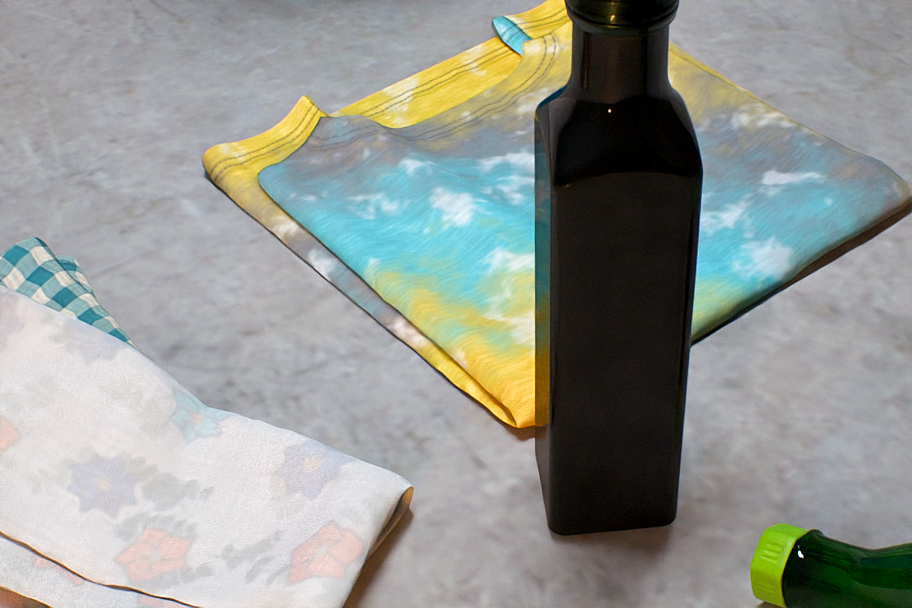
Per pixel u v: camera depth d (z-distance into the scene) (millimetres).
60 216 746
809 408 637
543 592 572
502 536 592
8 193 761
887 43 836
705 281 681
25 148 788
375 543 570
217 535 585
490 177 744
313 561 556
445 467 619
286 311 691
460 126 784
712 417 635
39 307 629
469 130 781
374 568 583
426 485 613
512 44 837
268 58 842
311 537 569
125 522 590
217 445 618
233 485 601
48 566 573
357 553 558
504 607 568
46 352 622
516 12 870
